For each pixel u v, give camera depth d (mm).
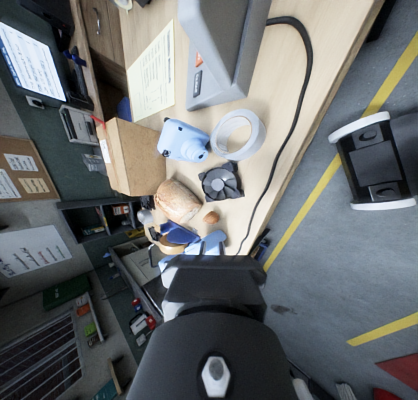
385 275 775
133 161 399
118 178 456
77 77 1097
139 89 449
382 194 541
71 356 2751
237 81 213
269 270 1288
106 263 2490
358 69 621
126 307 1817
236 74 209
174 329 67
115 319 1668
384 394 941
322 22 169
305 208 932
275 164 248
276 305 1364
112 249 2347
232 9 155
